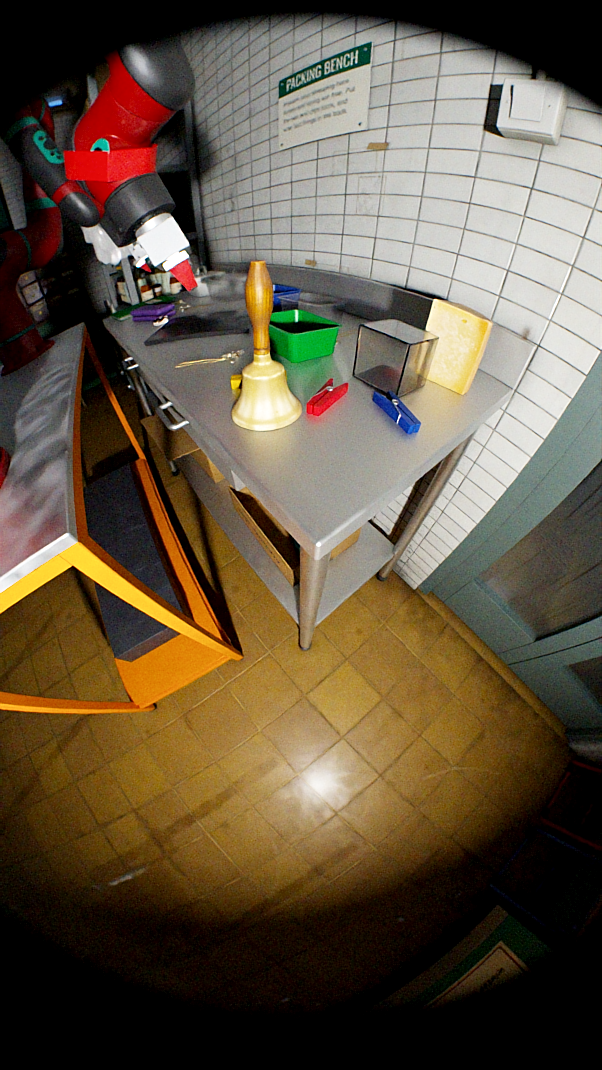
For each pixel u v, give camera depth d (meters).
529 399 0.391
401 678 0.874
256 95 0.215
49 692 0.733
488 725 0.745
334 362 0.379
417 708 0.808
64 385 0.353
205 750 0.714
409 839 0.530
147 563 0.838
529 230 0.209
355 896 0.407
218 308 0.597
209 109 0.284
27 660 0.785
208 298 0.694
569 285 0.221
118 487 1.025
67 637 0.879
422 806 0.600
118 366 2.154
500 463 0.516
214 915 0.335
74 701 0.426
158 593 0.782
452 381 0.342
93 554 0.219
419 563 0.952
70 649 0.852
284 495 0.229
